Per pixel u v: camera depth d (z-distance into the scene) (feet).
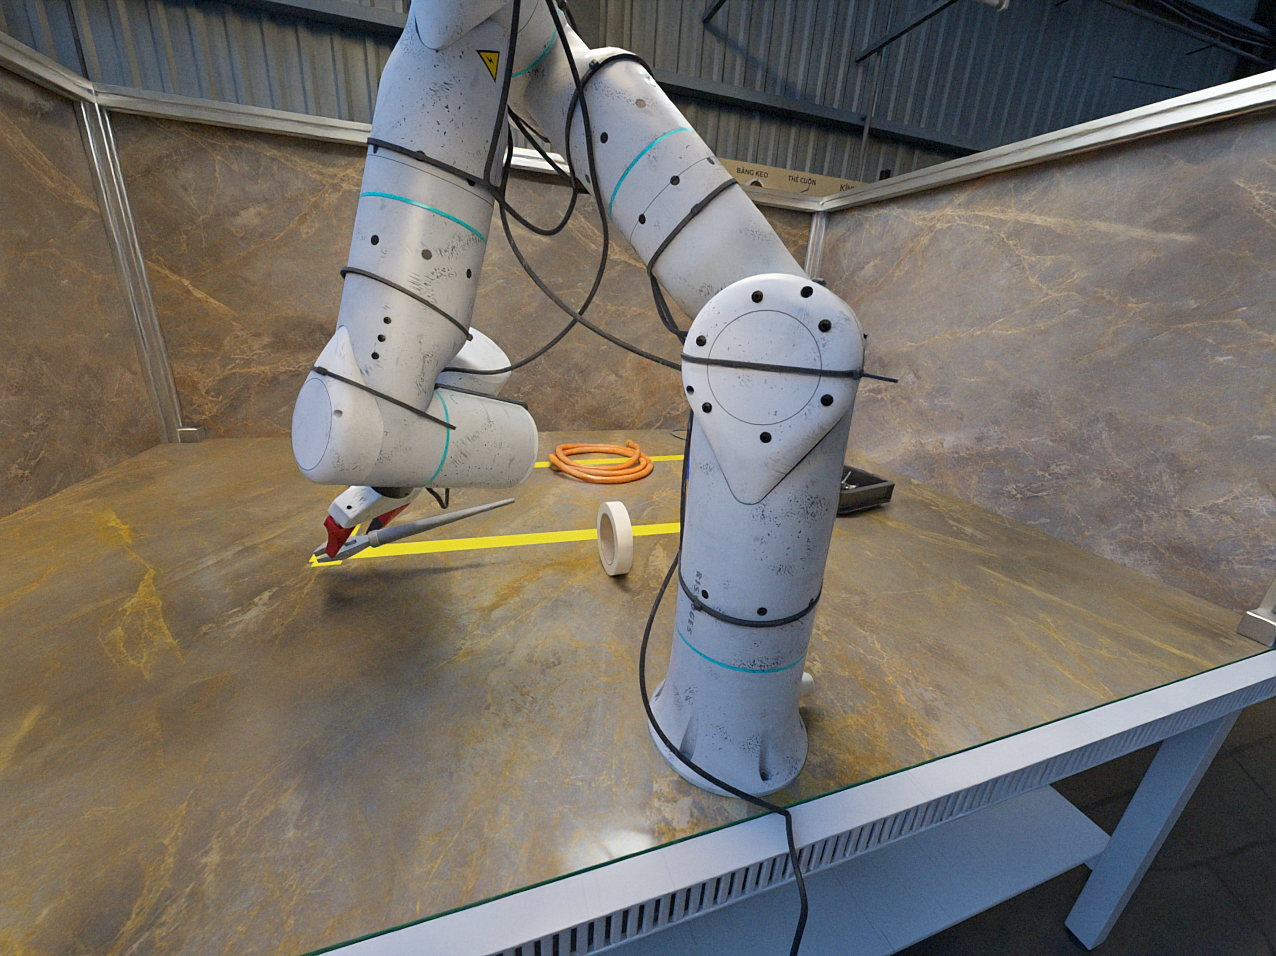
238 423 4.192
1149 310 2.733
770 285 0.975
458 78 1.208
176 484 3.189
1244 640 2.233
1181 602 2.530
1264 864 3.612
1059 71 9.877
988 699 1.781
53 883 1.061
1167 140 2.625
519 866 1.160
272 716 1.519
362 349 1.254
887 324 4.502
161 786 1.285
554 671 1.785
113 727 1.443
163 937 0.987
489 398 1.649
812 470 1.105
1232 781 4.297
